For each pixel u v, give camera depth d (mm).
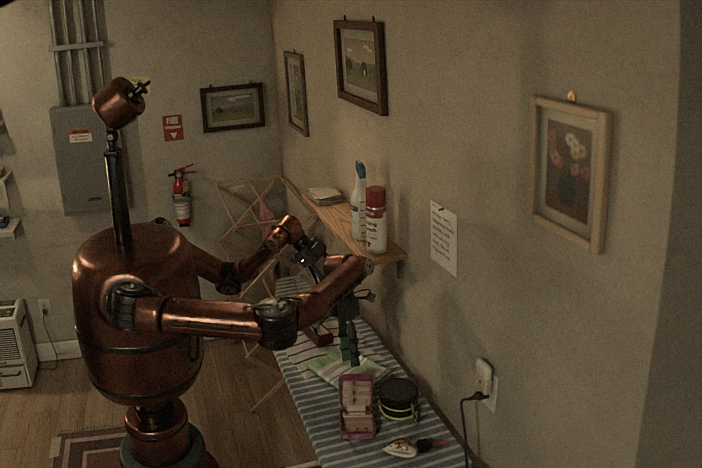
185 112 3131
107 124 1471
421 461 1258
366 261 1462
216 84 3144
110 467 2269
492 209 1193
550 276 996
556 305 978
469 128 1266
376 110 1753
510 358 1134
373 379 1588
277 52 3077
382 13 1685
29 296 3095
